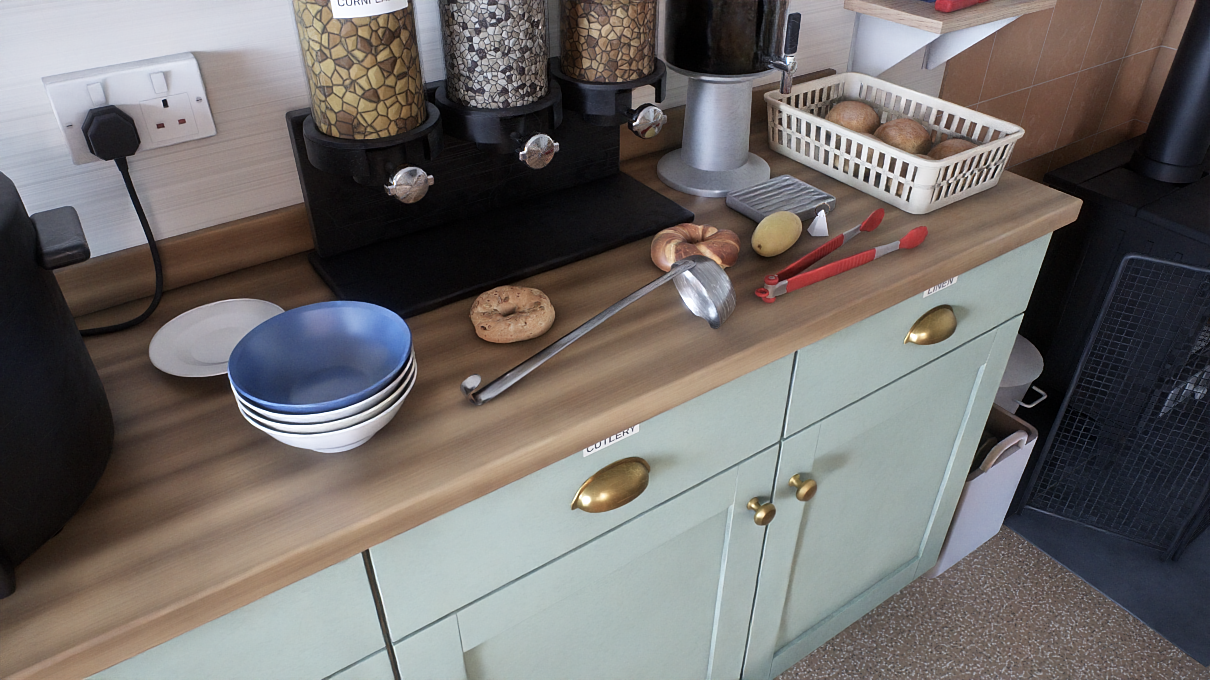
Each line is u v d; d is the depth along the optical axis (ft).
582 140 3.763
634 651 3.691
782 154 4.273
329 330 2.618
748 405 3.188
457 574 2.696
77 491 2.176
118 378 2.783
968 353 4.099
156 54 2.870
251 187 3.284
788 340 2.995
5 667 1.890
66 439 2.116
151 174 3.050
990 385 4.457
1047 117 6.500
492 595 2.858
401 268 3.274
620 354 2.873
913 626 5.381
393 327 2.547
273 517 2.269
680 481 3.177
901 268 3.335
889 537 4.768
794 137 4.145
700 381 2.812
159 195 3.102
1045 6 4.633
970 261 3.491
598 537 3.062
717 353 2.873
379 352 2.572
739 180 3.903
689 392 2.807
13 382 1.930
